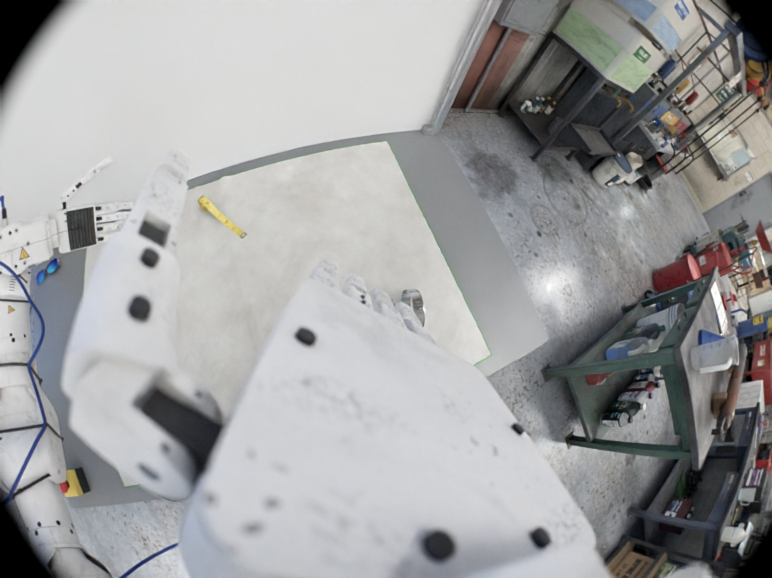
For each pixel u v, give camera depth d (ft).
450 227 2.444
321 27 1.311
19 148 0.563
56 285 1.402
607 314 5.874
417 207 2.429
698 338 2.391
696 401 2.075
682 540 3.037
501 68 5.713
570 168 7.412
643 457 4.922
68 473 0.886
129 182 1.621
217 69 1.264
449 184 2.609
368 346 0.219
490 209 5.884
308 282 0.264
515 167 6.621
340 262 2.115
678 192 10.966
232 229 1.993
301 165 2.314
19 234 0.507
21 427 0.381
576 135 5.395
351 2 1.188
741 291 11.838
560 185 6.921
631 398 4.097
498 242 2.522
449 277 2.282
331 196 2.277
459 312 2.206
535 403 4.730
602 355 4.657
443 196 2.541
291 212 2.153
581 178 7.412
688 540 2.863
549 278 5.696
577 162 7.692
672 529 3.235
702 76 5.869
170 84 1.154
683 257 5.841
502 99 7.002
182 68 1.105
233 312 1.821
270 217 2.100
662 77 4.003
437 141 2.785
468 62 1.912
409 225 2.351
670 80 6.514
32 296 2.818
